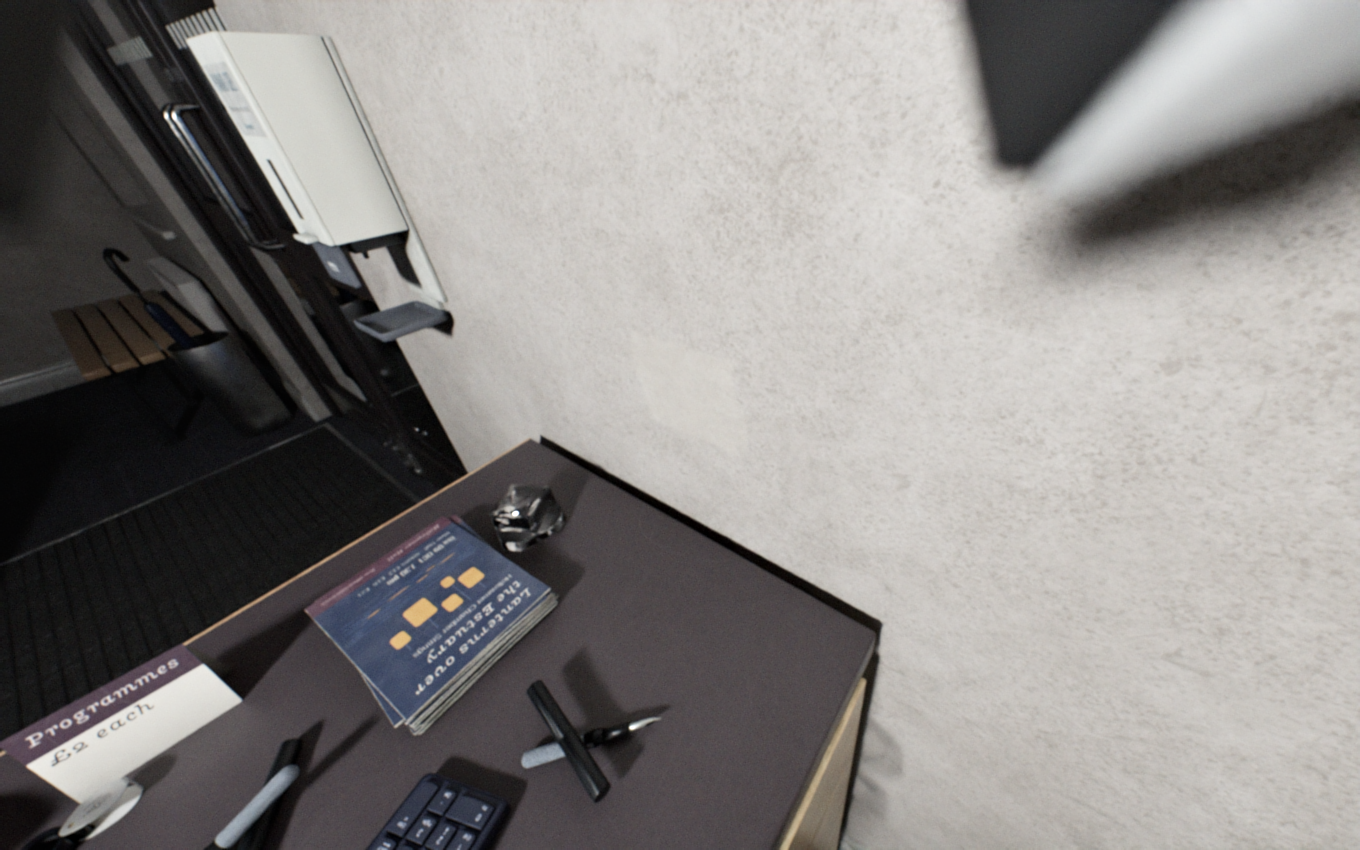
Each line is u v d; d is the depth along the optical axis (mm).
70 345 2200
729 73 304
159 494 2001
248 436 2310
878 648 538
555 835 360
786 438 448
